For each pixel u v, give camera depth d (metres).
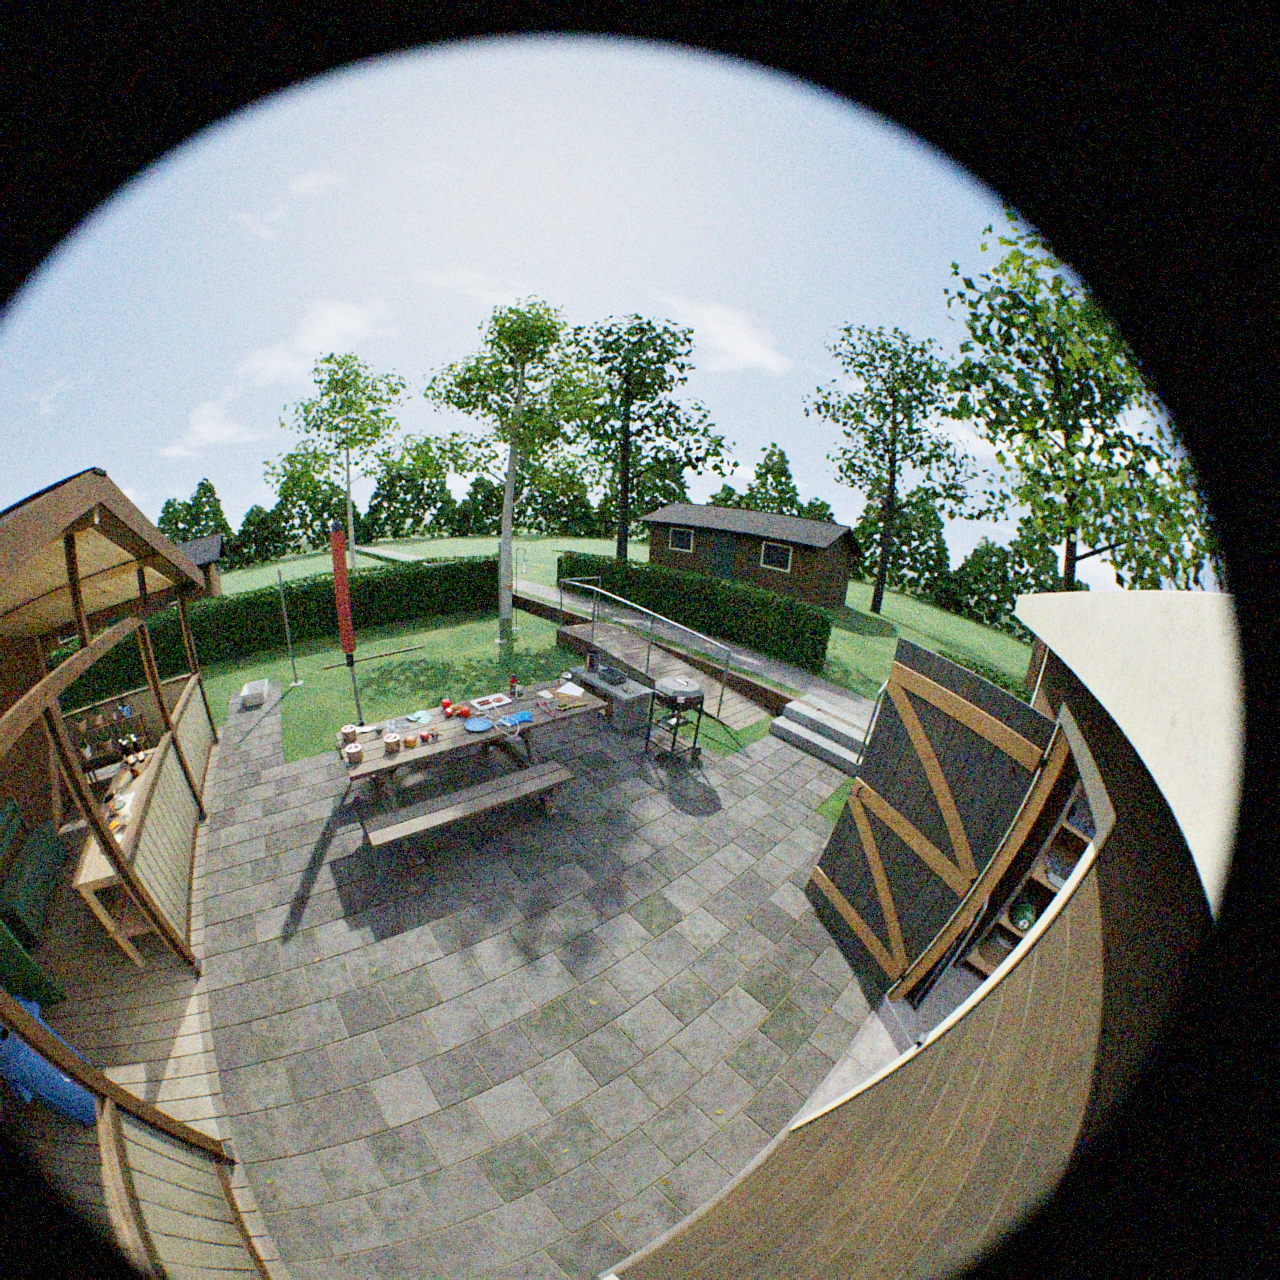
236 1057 1.473
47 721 1.009
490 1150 1.334
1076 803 1.217
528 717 3.637
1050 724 1.003
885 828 2.075
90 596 2.454
